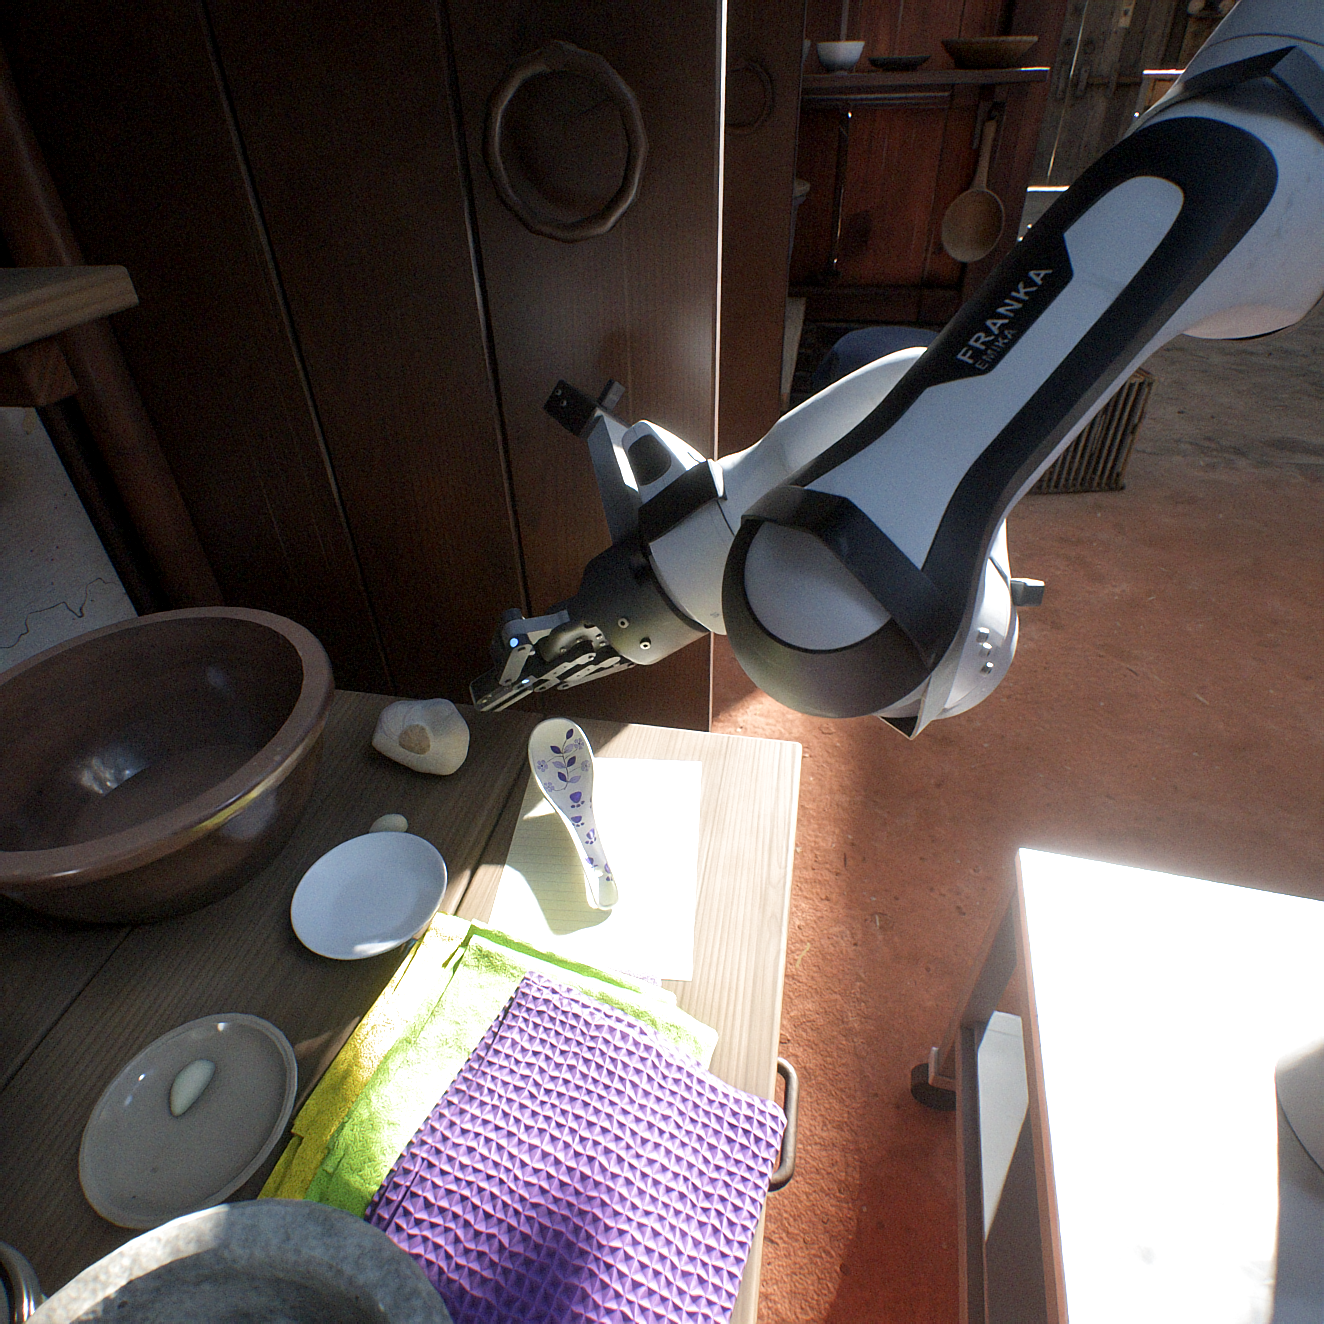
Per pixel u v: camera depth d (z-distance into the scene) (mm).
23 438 623
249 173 526
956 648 283
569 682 541
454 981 424
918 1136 936
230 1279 255
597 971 425
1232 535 2070
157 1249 248
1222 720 1499
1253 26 291
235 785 433
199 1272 248
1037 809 1340
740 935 470
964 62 1753
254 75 486
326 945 456
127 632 566
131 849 399
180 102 503
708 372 550
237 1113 389
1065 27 6995
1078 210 278
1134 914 641
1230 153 260
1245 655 1657
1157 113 307
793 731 1520
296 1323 275
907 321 2290
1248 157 259
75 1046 426
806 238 2262
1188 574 1922
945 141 2058
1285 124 272
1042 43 1850
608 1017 399
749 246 1351
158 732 594
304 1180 359
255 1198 364
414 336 571
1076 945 620
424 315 561
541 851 526
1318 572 1910
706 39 437
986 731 1500
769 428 1536
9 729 519
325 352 590
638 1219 331
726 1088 383
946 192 2126
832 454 302
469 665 758
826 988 1094
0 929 489
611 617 450
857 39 2069
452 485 642
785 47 1174
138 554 729
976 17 1894
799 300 2229
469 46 457
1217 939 619
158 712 593
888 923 1174
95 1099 403
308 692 497
